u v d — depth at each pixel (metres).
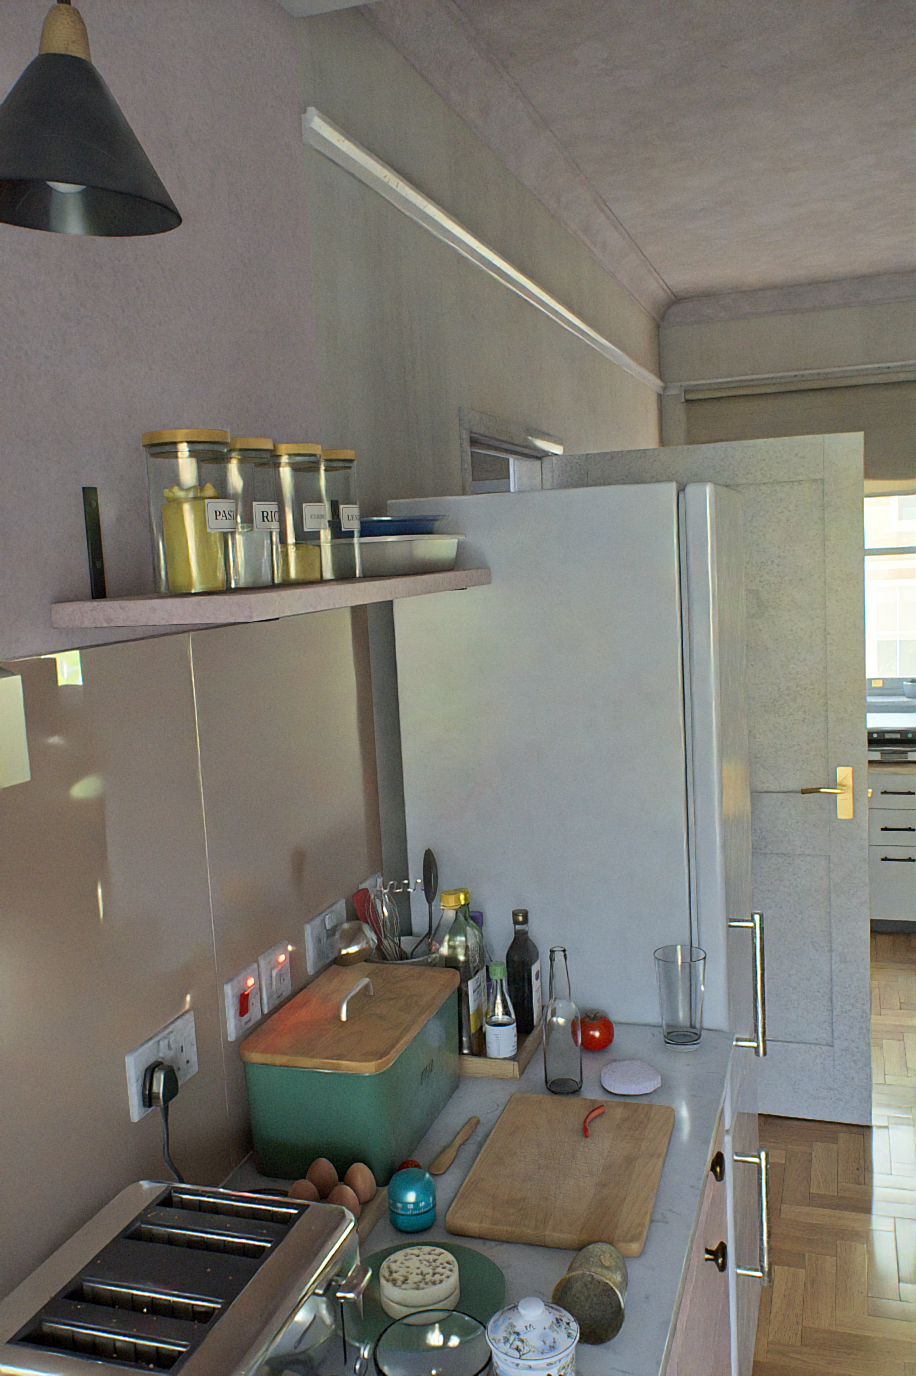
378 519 1.807
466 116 2.763
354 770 2.099
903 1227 2.988
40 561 1.298
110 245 1.430
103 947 1.389
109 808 1.404
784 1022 3.550
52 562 1.317
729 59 2.754
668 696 2.036
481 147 2.906
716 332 5.565
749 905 2.535
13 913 1.241
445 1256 1.369
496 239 3.021
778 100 3.033
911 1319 2.641
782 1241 2.956
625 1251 1.424
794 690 3.416
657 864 2.079
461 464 2.720
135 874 1.453
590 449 4.096
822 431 5.462
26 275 1.282
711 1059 1.952
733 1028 2.164
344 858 2.052
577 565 2.056
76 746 1.346
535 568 2.080
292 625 1.872
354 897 2.070
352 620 2.099
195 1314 1.085
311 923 1.905
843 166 3.616
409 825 2.218
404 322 2.381
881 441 5.387
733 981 2.175
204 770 1.612
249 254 1.764
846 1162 3.308
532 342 3.355
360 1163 1.543
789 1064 3.547
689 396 5.588
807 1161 3.324
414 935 2.244
